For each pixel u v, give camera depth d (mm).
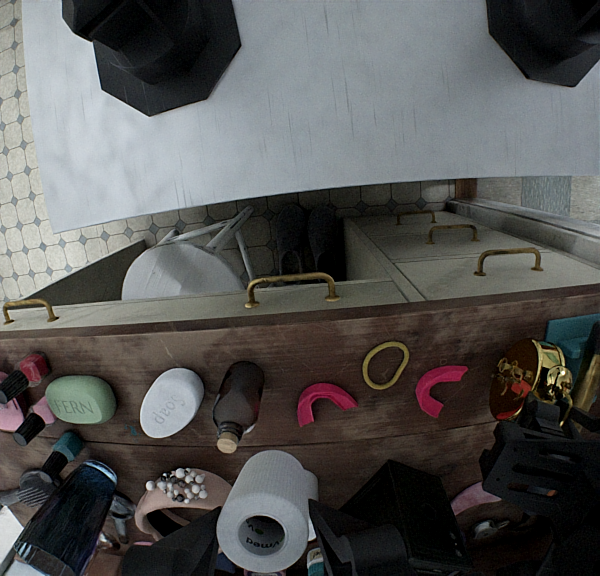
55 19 369
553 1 283
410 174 442
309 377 343
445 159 433
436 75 397
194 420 366
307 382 345
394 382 338
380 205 1110
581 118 399
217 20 373
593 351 288
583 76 370
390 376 341
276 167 445
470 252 578
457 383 343
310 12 375
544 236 597
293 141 433
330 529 129
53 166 444
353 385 345
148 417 333
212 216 1135
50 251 1184
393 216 1059
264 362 338
